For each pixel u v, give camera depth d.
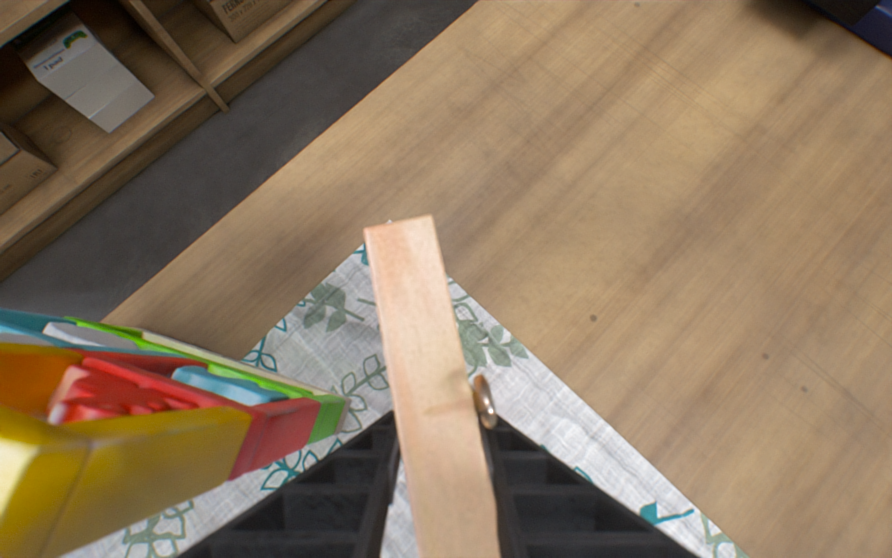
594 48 0.297
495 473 0.097
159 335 0.243
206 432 0.101
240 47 1.294
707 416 0.232
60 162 1.202
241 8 1.232
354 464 0.104
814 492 0.220
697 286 0.251
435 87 0.292
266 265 0.261
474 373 0.240
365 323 0.249
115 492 0.077
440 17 1.455
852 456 0.225
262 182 1.304
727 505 0.220
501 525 0.086
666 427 0.231
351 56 1.421
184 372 0.160
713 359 0.239
